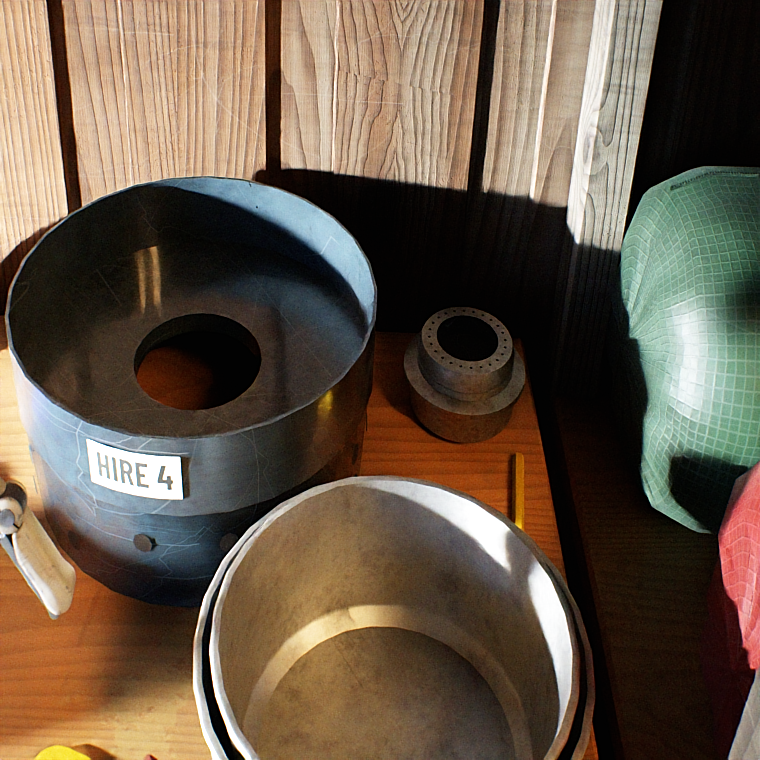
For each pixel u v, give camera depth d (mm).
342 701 506
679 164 714
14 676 529
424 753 489
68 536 567
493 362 658
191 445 507
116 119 688
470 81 676
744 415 557
